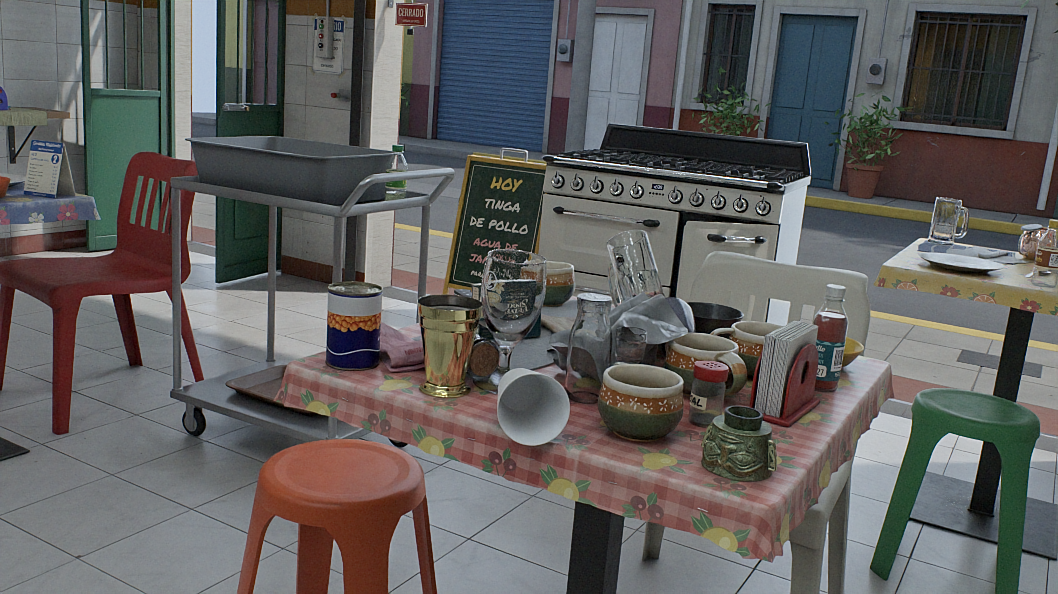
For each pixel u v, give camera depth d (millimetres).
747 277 2112
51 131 5119
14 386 3163
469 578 2198
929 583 2347
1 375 3103
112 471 2594
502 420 1092
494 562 2280
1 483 2469
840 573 2130
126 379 3319
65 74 5128
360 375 1267
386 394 1204
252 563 1610
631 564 2324
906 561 2452
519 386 1174
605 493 1055
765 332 1442
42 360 3442
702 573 2308
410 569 2217
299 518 1547
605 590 1473
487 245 4319
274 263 3097
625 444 1100
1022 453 2211
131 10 5405
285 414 2714
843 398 1337
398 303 4703
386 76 4728
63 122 5170
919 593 2294
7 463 2588
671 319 1367
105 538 2239
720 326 1532
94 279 2898
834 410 1282
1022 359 2645
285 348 3825
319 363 1303
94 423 2911
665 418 1089
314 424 2658
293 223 5068
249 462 2726
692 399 1179
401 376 1276
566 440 1097
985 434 2202
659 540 2336
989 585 2360
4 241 5002
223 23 4476
